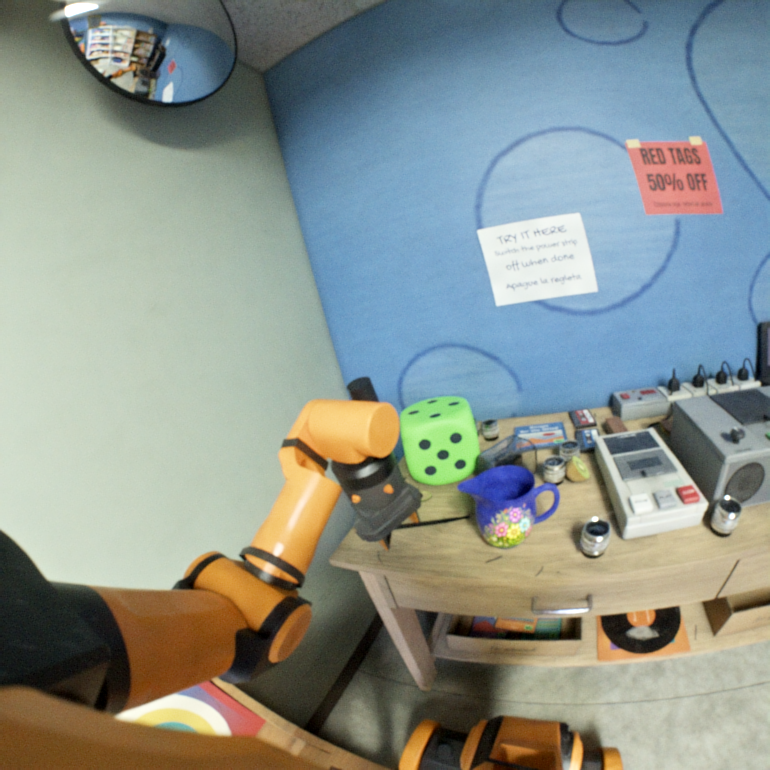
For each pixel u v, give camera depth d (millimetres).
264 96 786
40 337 304
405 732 581
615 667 534
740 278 411
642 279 583
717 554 209
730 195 345
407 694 735
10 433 249
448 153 689
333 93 721
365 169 802
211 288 647
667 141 388
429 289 868
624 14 242
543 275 713
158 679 99
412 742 453
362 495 407
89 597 99
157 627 124
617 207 546
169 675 108
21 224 245
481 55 502
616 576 290
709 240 433
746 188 306
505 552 425
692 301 520
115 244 423
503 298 784
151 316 508
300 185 905
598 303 669
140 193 456
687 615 449
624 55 320
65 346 347
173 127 494
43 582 69
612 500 408
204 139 588
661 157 418
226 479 634
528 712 529
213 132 611
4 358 246
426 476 665
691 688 308
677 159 395
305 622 254
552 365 786
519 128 574
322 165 847
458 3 423
